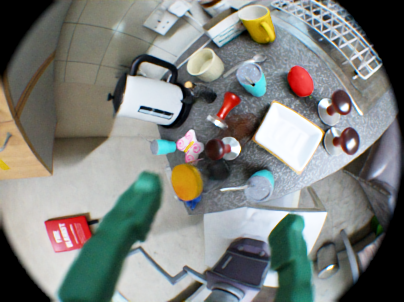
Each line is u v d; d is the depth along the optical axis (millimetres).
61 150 431
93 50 204
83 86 310
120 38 224
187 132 373
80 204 424
